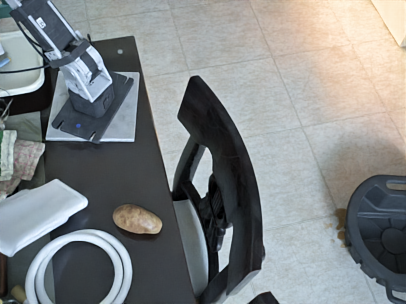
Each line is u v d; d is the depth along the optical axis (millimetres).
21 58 1215
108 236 1013
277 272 1763
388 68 2331
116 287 957
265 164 2007
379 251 1826
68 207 990
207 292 1154
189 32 2392
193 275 1266
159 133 2062
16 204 940
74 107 1168
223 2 2521
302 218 1884
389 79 2294
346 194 1951
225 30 2412
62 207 982
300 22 2471
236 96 2191
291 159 2026
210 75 2250
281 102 2186
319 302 1713
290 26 2451
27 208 947
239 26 2432
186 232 1328
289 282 1746
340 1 2572
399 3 2289
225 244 1810
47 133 1148
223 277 1052
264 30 2426
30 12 993
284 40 2396
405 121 2164
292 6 2532
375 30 2467
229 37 2388
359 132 2119
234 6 2509
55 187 1035
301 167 2008
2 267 952
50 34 1025
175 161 1992
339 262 1796
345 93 2234
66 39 1050
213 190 1153
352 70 2312
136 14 2440
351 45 2401
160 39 2356
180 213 1359
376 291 1744
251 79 2250
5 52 1223
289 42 2390
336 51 2374
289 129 2108
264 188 1946
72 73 1048
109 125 1169
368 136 2110
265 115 2142
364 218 1896
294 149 2054
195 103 1090
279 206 1906
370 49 2393
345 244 1835
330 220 1885
